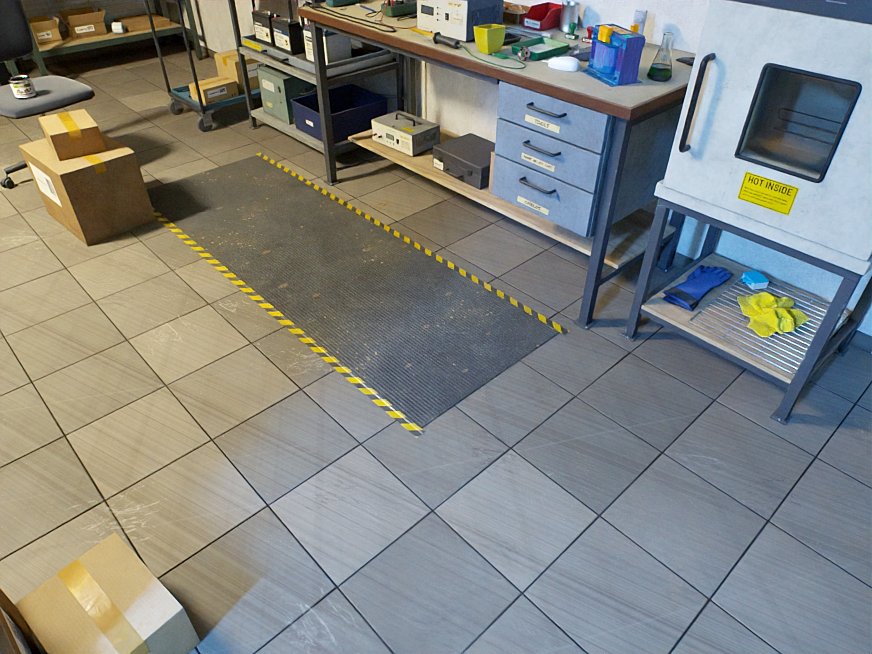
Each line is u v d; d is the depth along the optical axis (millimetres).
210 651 1480
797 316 2217
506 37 2468
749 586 1615
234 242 2927
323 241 2935
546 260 2826
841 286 1740
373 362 2276
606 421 2061
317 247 2894
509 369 2256
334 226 3049
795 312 2232
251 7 4467
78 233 2902
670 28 2363
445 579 1625
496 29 2231
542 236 2991
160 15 5403
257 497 1821
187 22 5313
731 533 1736
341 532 1732
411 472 1894
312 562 1661
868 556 1683
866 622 1543
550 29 2587
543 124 2132
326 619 1542
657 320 2266
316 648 1487
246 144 3835
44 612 1381
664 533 1735
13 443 1975
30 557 1668
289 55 3380
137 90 4603
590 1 2553
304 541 1709
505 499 1820
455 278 2700
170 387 2174
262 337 2392
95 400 2123
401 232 3014
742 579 1630
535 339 2382
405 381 2199
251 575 1631
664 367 2269
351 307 2534
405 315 2494
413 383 2192
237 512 1780
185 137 3915
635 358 2307
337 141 3551
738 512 1790
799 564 1664
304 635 1511
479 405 2115
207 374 2227
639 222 2662
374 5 2916
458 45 2331
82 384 2184
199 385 2183
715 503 1813
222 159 3661
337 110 3867
